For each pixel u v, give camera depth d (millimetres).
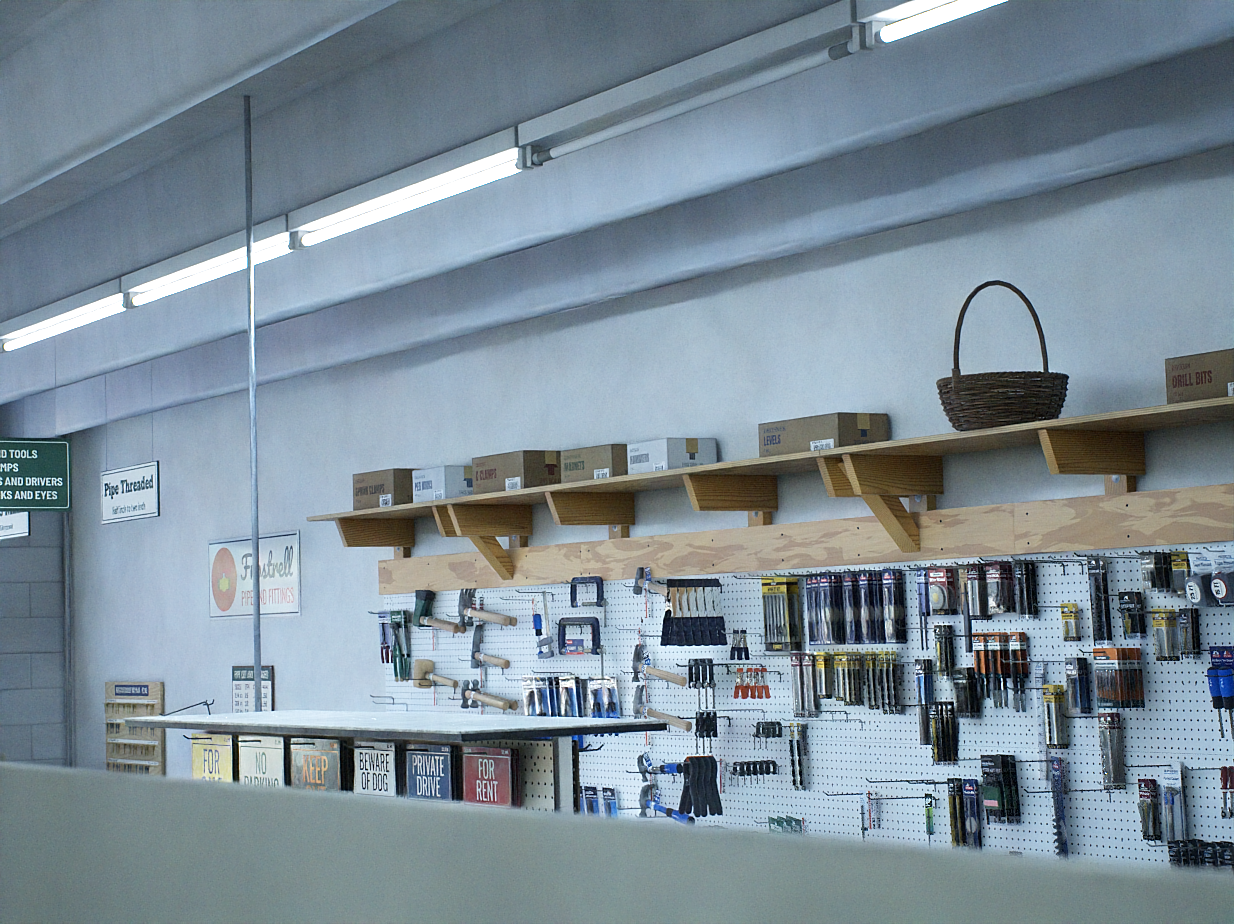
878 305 7818
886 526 7540
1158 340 6763
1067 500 6961
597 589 9051
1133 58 5104
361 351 10001
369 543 10391
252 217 6517
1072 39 5231
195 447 12585
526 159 5581
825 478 7480
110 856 943
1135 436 6785
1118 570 6812
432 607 10256
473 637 9864
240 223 6920
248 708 11939
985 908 512
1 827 1055
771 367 8308
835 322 8008
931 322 7593
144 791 914
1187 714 6583
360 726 5095
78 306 7986
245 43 4841
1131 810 6758
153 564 13055
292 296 8589
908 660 7588
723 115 6326
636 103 5138
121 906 933
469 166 5773
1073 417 6458
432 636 10230
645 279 8193
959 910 519
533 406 9665
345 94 6306
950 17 4317
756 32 4811
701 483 8104
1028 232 7220
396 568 10496
